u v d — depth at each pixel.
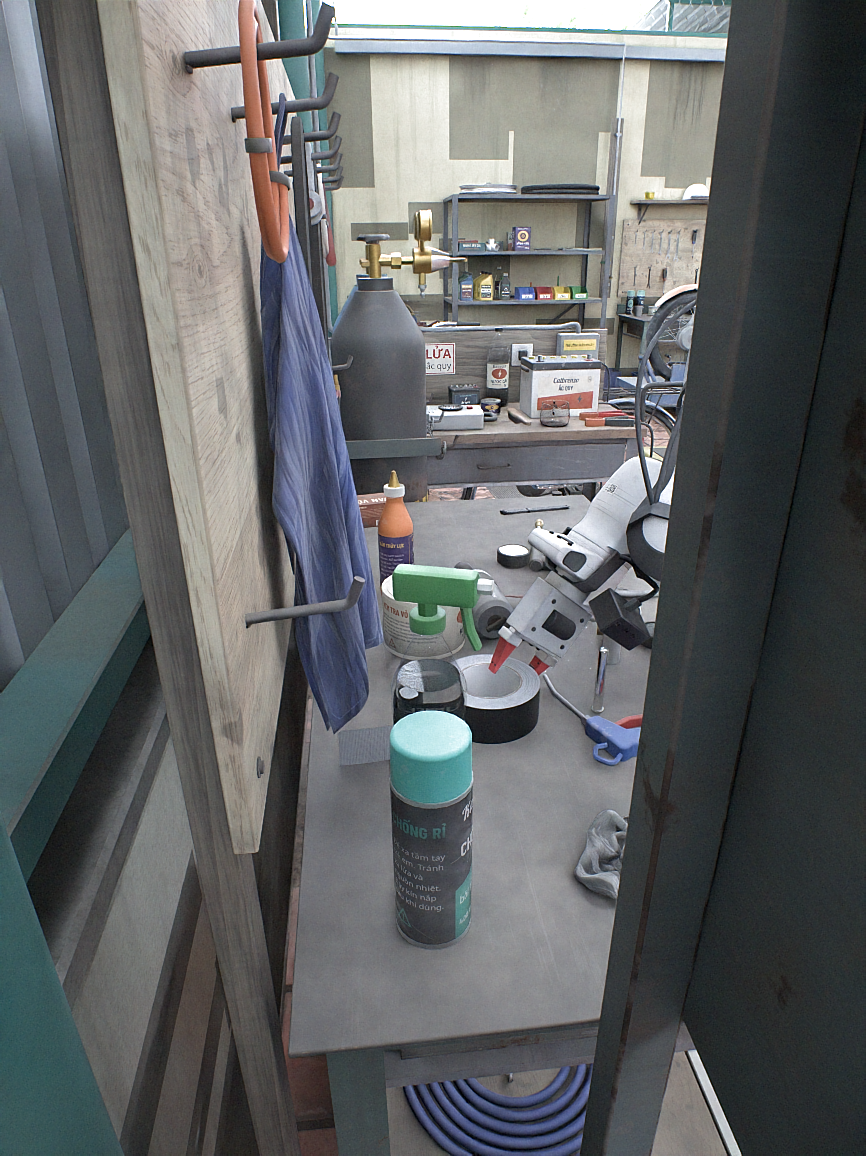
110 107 0.321
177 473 0.373
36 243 0.702
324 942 0.617
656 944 0.432
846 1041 0.299
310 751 0.855
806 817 0.322
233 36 0.560
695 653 0.346
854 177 0.267
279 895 1.543
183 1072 0.750
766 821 0.356
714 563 0.327
